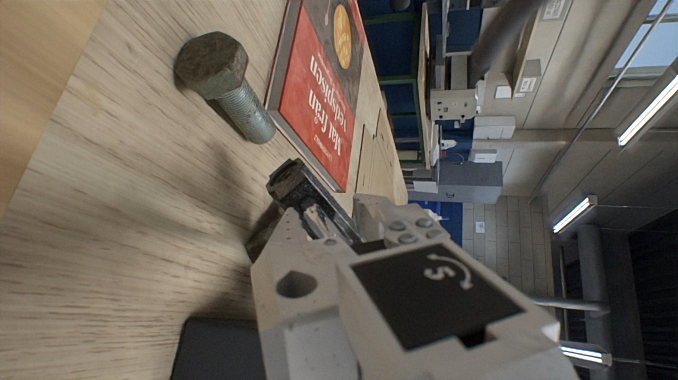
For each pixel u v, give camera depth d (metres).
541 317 0.061
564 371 0.053
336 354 0.093
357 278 0.077
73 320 0.146
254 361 0.190
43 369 0.135
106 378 0.161
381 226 0.140
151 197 0.184
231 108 0.221
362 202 0.179
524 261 6.074
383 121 0.818
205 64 0.192
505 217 6.429
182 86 0.203
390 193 0.951
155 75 0.184
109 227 0.161
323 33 0.376
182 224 0.207
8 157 0.109
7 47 0.108
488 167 5.295
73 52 0.128
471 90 2.708
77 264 0.147
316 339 0.089
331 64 0.405
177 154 0.201
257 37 0.281
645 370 6.777
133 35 0.170
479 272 0.075
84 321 0.150
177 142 0.201
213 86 0.192
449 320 0.062
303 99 0.330
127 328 0.172
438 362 0.053
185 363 0.199
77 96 0.145
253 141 0.262
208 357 0.197
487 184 5.203
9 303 0.123
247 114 0.231
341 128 0.450
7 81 0.108
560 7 2.457
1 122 0.107
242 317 0.272
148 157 0.182
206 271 0.229
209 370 0.194
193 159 0.214
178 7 0.198
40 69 0.117
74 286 0.146
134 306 0.175
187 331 0.206
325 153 0.394
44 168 0.134
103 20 0.155
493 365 0.052
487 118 4.219
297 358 0.089
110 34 0.158
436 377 0.051
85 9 0.131
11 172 0.110
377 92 0.755
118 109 0.164
